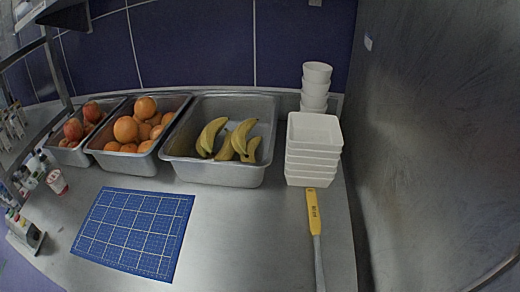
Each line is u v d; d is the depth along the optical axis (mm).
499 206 112
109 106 756
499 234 106
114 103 747
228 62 691
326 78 548
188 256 414
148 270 378
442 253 181
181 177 545
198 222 476
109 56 678
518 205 90
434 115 223
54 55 553
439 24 184
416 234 244
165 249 417
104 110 769
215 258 415
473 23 125
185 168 515
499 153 117
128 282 355
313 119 546
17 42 549
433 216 213
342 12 543
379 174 396
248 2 555
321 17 564
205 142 574
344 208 507
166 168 598
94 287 329
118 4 541
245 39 635
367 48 463
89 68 709
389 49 344
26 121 597
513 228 91
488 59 118
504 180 109
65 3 357
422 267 213
